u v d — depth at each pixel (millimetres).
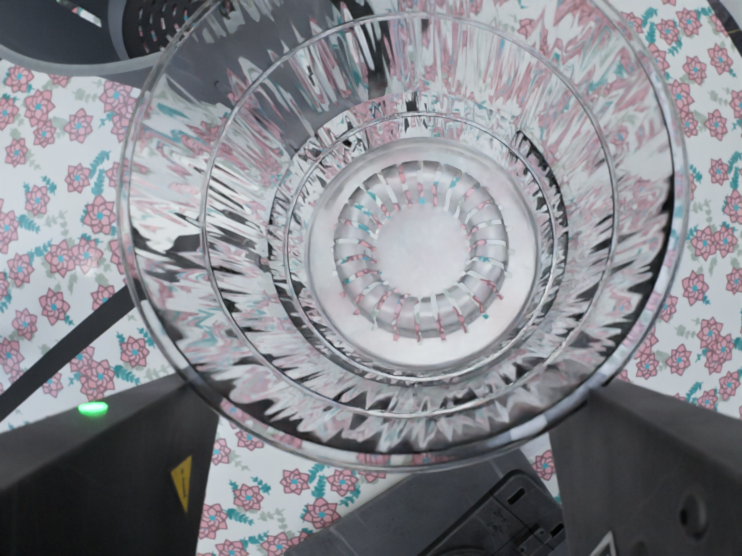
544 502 383
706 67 406
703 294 424
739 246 423
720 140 413
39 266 390
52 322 395
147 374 403
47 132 380
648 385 428
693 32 403
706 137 412
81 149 384
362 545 388
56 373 399
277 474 416
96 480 66
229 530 419
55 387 399
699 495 56
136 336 400
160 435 91
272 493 418
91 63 304
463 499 389
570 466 105
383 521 387
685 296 423
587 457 96
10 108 376
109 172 387
